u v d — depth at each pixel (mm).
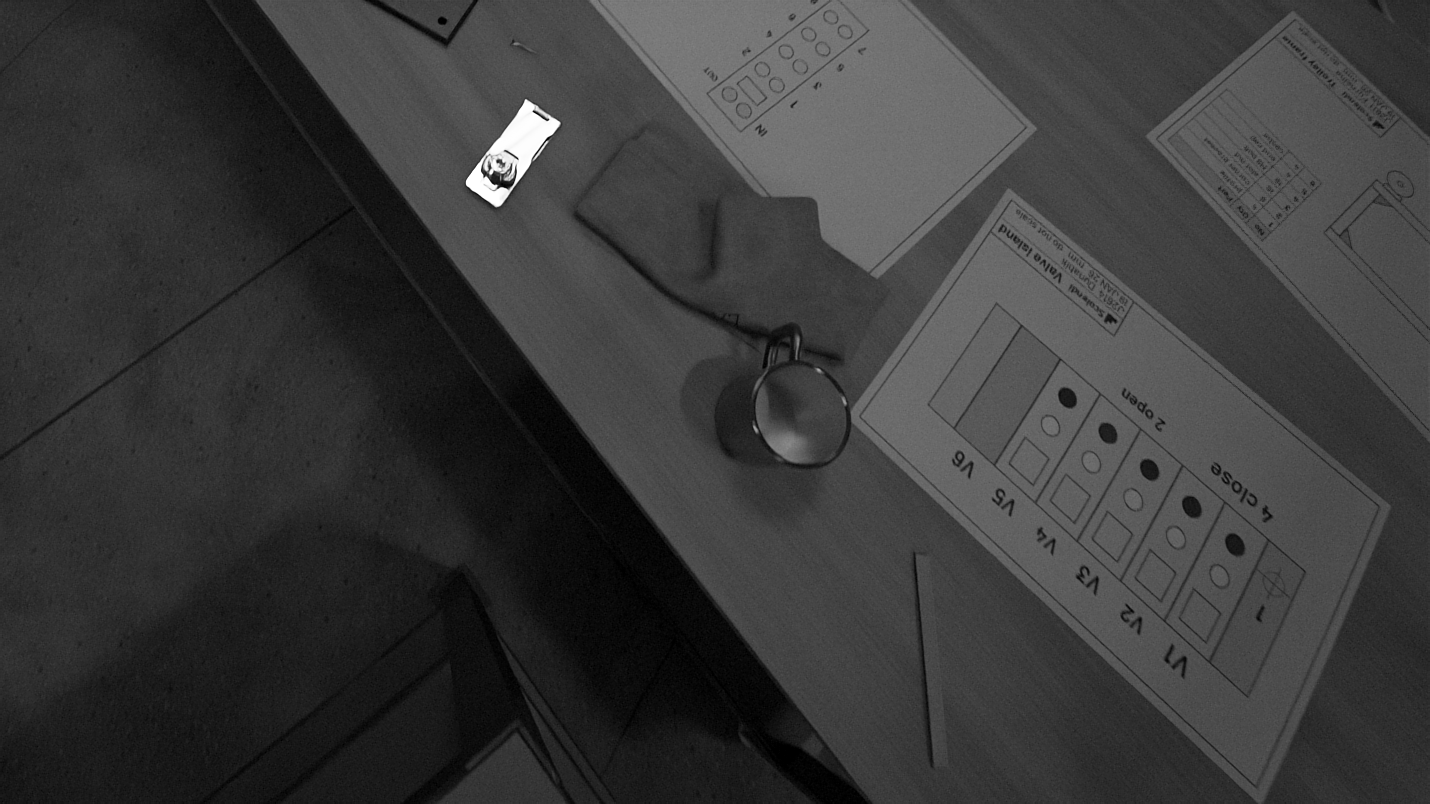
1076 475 666
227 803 1118
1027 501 659
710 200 763
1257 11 862
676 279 728
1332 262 740
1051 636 616
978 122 806
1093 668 606
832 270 732
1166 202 769
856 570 640
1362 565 630
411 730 862
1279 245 748
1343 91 819
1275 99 815
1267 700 592
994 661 610
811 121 807
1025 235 756
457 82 827
